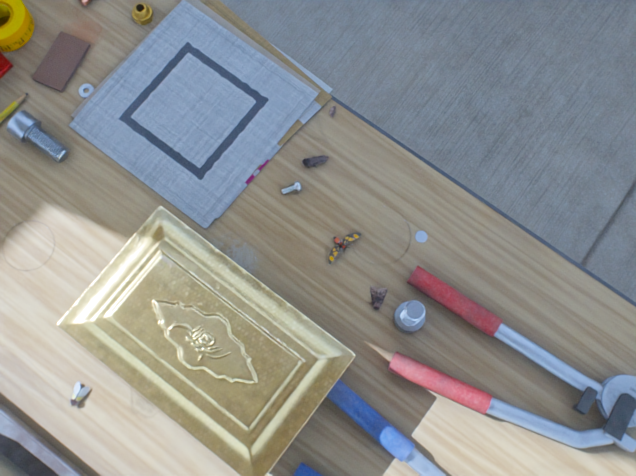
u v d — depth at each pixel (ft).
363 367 2.640
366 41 5.659
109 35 2.979
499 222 2.788
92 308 2.444
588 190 5.359
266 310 2.443
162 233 2.506
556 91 5.564
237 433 2.328
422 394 2.617
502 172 5.388
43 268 2.723
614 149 5.445
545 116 5.509
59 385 2.613
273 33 5.669
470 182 5.366
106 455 2.552
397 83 5.568
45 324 2.669
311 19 5.704
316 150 2.857
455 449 2.569
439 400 2.612
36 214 2.778
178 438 2.569
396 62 5.615
